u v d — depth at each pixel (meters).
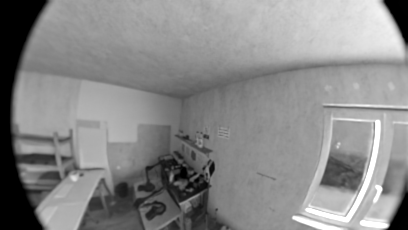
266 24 0.266
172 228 0.716
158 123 1.835
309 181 0.381
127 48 0.399
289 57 0.430
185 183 1.089
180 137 1.811
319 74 0.385
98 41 0.226
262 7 0.190
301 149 0.481
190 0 0.190
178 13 0.247
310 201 0.345
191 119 1.759
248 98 0.880
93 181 0.465
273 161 0.633
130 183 1.245
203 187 1.096
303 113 0.496
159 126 1.856
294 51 0.364
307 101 0.473
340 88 0.275
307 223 0.254
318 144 0.391
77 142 0.549
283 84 0.617
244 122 0.897
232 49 0.500
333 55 0.228
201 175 1.242
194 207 1.086
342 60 0.209
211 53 0.563
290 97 0.575
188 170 1.383
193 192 0.963
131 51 0.442
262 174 0.682
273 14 0.204
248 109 0.873
